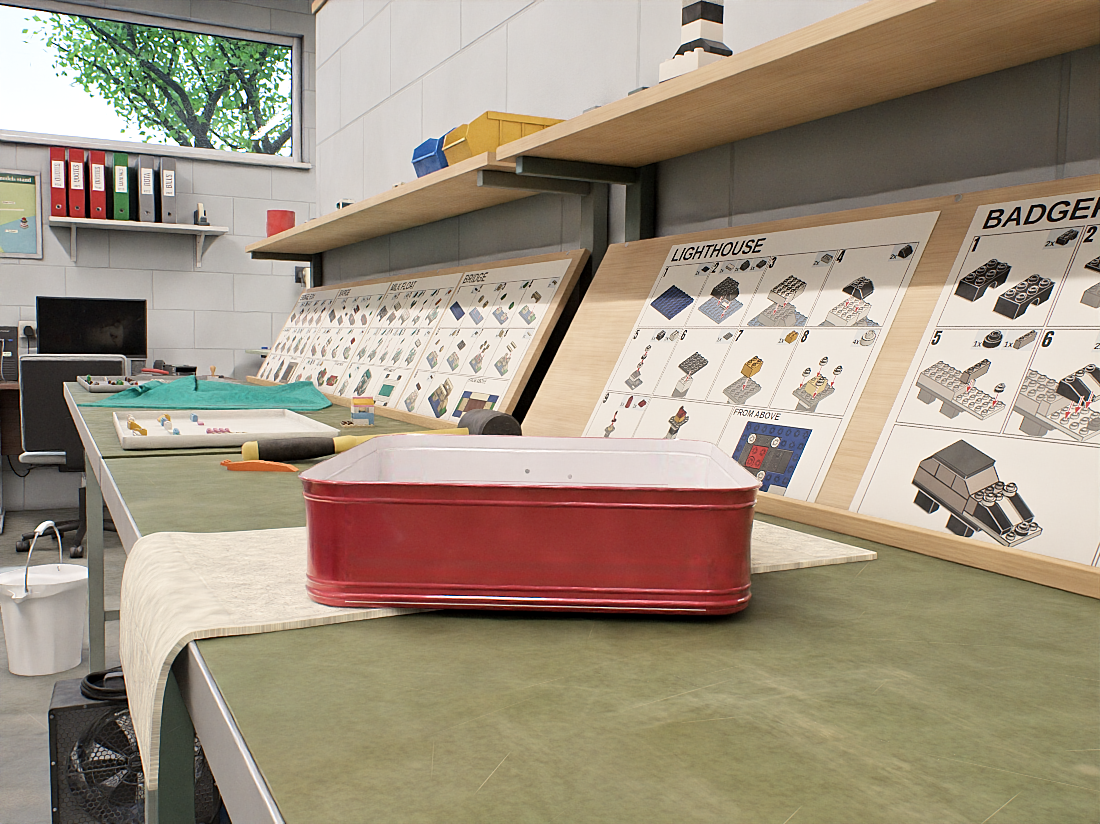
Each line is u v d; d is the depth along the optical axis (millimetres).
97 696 1897
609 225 1495
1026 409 709
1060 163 836
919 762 354
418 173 1651
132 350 5454
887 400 824
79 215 5276
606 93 1495
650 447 755
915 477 761
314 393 2207
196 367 5444
